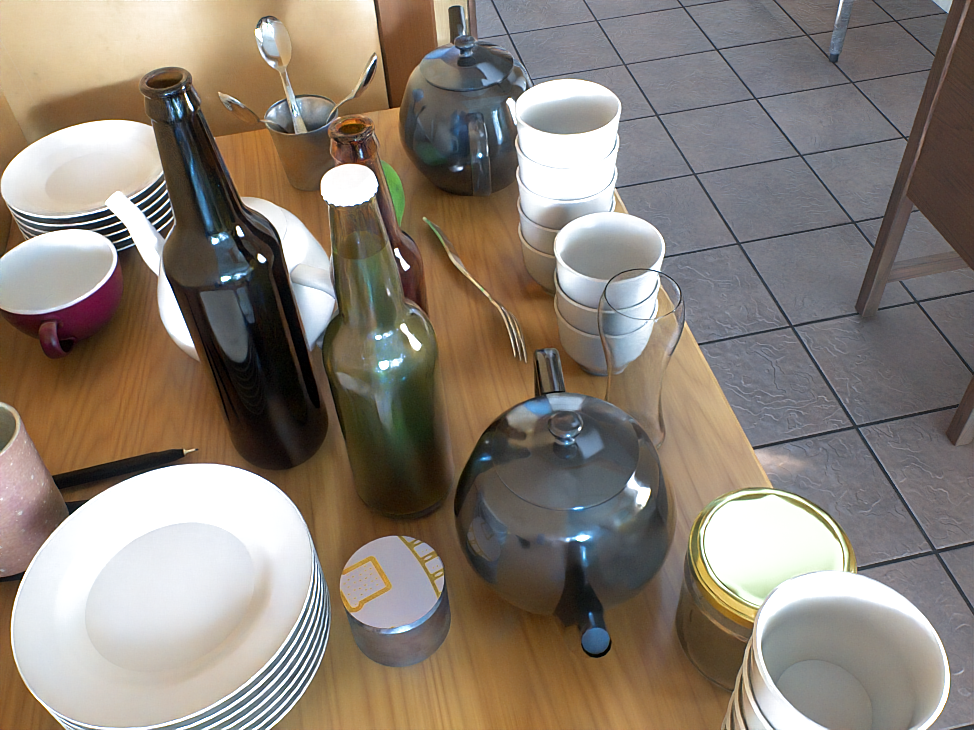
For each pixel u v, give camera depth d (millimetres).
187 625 511
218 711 475
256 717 499
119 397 716
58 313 710
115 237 818
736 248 2323
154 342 755
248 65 976
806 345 2087
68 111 970
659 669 545
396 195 804
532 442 517
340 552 611
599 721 526
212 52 958
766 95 2791
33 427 700
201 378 725
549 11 3223
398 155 917
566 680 543
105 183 822
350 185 458
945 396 1965
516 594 524
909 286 2197
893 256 2010
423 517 626
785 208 2420
